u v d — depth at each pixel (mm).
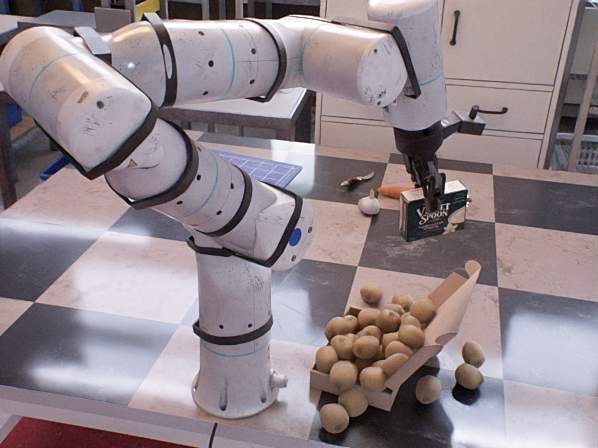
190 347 1401
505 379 1345
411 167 1171
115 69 776
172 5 5487
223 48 880
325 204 1977
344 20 1001
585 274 1689
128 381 1311
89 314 1491
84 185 2043
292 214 1043
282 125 2605
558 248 1795
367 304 1547
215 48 872
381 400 1254
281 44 940
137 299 1543
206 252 1124
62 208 1913
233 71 893
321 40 979
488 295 1595
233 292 1137
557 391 1322
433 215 1200
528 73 2473
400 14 957
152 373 1331
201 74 861
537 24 2398
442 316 1309
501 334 1468
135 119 744
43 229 1809
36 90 750
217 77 880
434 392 1254
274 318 1492
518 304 1567
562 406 1288
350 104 2637
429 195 1134
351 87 947
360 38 944
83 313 1494
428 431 1220
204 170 886
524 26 2408
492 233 1854
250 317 1168
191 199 885
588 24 2813
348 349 1305
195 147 873
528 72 2472
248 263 1152
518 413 1267
